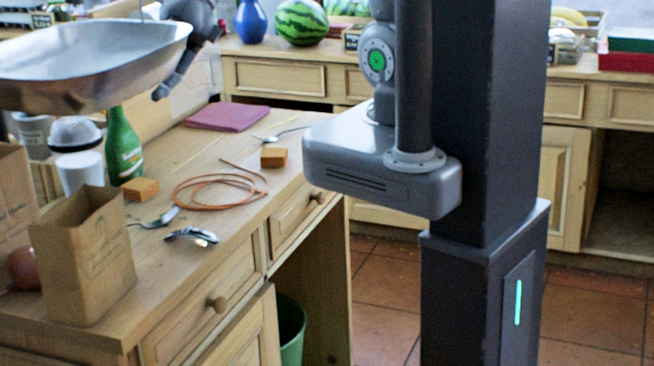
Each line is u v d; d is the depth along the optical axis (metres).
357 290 2.799
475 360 1.247
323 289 2.067
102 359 1.146
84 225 1.073
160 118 1.803
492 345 1.253
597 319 2.577
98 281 1.119
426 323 1.286
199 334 1.334
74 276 1.076
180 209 1.448
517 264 1.259
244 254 1.451
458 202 1.139
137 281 1.220
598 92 2.570
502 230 1.221
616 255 2.772
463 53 1.082
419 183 1.095
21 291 1.209
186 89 1.890
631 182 3.199
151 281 1.218
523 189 1.250
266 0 3.518
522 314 1.323
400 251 3.042
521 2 1.091
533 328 1.389
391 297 2.748
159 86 1.386
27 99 1.067
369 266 2.949
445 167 1.100
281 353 1.839
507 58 1.096
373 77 1.239
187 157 1.680
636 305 2.641
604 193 3.202
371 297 2.754
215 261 1.301
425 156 1.093
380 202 1.154
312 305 2.103
